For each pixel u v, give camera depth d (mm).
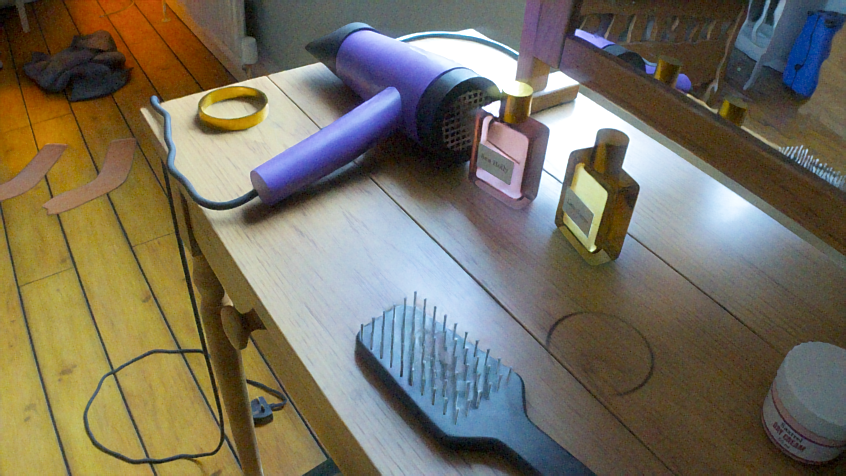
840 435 337
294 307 445
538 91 665
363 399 391
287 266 476
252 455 983
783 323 460
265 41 1987
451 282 475
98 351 1319
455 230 520
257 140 602
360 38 644
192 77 2285
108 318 1392
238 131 612
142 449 1153
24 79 2229
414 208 538
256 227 507
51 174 1788
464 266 489
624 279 488
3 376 1240
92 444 1147
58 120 2017
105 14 2701
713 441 378
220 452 1166
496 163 533
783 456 370
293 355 418
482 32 1129
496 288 473
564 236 523
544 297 468
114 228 1627
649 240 526
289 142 602
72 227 1617
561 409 394
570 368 419
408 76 568
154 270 1521
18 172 1786
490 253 501
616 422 388
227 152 584
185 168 562
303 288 460
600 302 468
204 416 1224
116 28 2598
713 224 548
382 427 377
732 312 466
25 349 1301
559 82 684
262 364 1334
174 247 1588
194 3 2213
